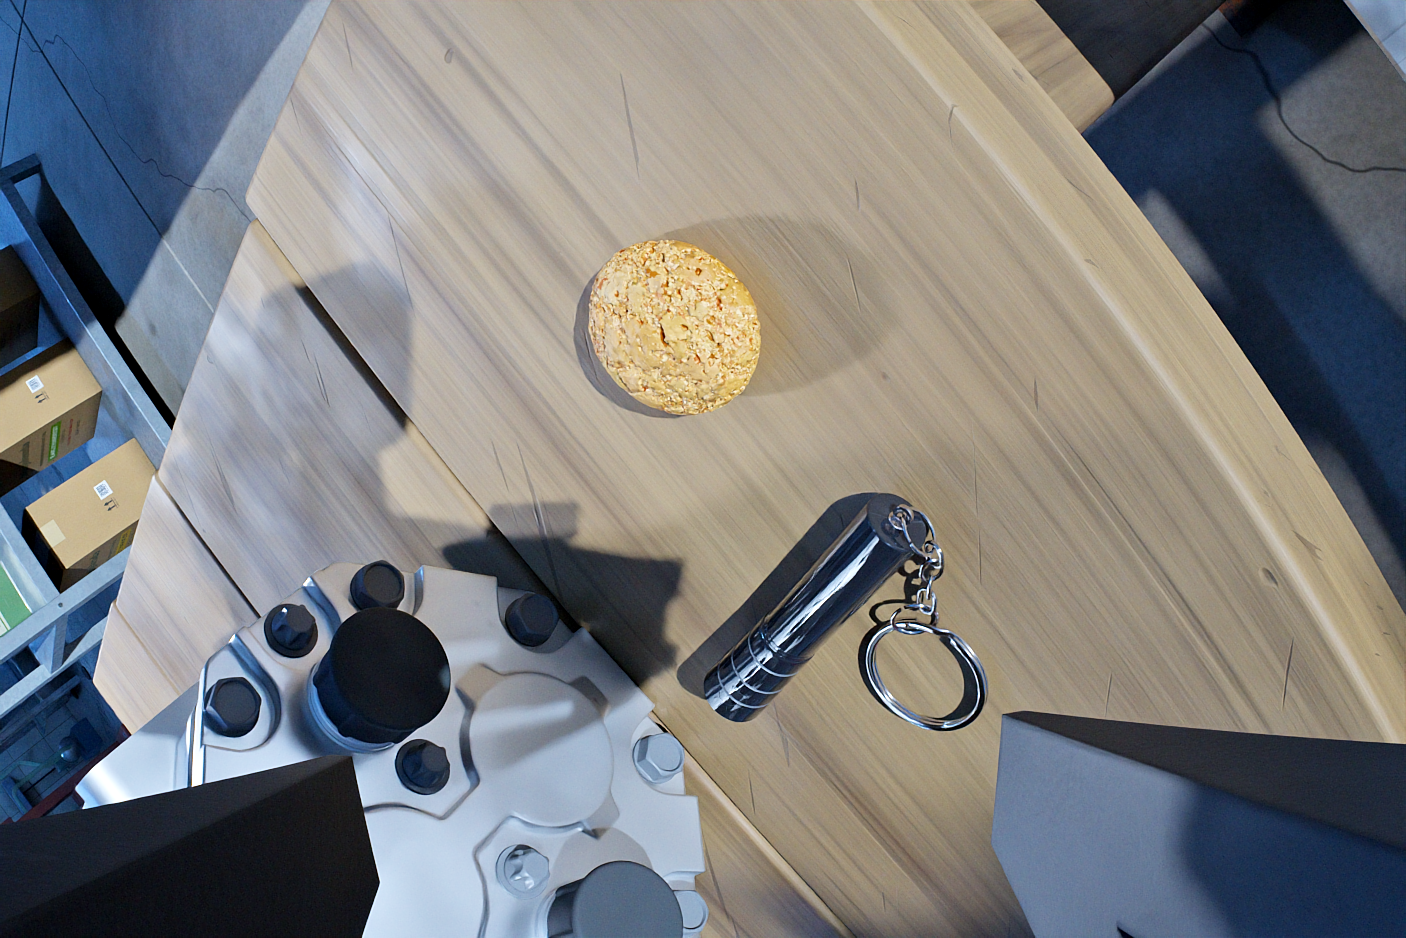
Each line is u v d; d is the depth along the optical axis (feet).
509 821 0.874
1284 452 0.657
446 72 0.791
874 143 0.633
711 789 1.049
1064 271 0.605
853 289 0.691
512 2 0.725
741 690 0.858
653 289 0.724
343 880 0.206
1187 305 0.657
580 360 0.858
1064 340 0.626
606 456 0.895
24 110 6.875
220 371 1.201
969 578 0.749
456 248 0.877
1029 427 0.667
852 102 0.628
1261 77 2.711
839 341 0.717
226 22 5.061
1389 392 2.899
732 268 0.736
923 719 0.828
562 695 0.954
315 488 1.193
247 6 4.912
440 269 0.900
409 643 0.823
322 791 0.201
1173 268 0.669
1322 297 2.905
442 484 1.043
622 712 0.994
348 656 0.788
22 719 12.240
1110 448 0.641
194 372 1.244
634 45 0.690
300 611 0.854
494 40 0.751
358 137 0.880
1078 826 0.185
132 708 2.217
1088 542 0.681
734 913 1.142
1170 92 2.893
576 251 0.806
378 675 0.795
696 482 0.852
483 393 0.945
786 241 0.702
